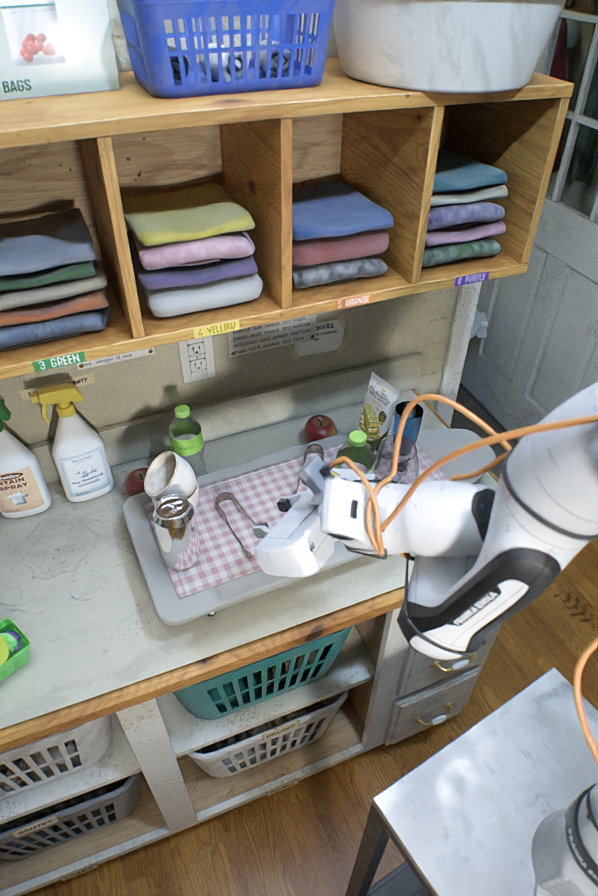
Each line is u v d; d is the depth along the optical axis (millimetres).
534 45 774
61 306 832
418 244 952
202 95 759
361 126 1010
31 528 1192
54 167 932
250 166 898
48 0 701
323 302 948
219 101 738
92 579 1104
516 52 762
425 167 875
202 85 747
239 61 782
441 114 829
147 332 874
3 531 1185
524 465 541
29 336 821
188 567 1011
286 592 1089
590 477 479
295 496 864
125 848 1437
